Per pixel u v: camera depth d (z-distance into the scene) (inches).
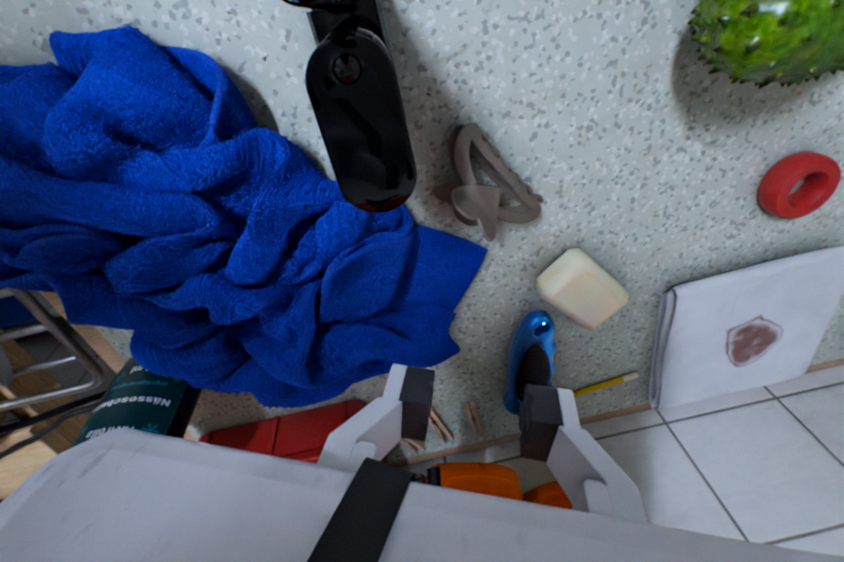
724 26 8.18
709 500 18.28
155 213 10.57
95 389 33.45
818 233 16.32
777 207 14.27
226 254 13.34
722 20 8.11
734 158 14.05
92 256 11.95
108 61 9.21
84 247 11.45
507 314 16.94
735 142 13.72
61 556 3.06
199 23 10.30
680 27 11.54
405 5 10.57
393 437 5.12
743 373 19.46
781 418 20.45
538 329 16.55
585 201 14.38
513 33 11.20
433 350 15.10
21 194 9.62
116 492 3.49
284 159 11.06
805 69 8.43
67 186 9.81
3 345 19.26
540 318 16.06
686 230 15.55
